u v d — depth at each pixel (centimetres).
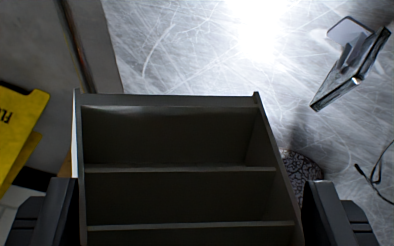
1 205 304.7
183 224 19.0
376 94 50.5
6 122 247.2
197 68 54.2
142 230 18.7
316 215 17.6
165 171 20.4
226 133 23.6
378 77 48.9
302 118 55.7
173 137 23.4
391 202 57.6
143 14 50.6
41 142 288.9
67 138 278.8
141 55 55.0
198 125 23.2
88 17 207.7
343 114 53.7
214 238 19.4
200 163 24.3
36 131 281.7
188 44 52.0
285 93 53.6
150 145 23.4
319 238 17.2
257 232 19.5
